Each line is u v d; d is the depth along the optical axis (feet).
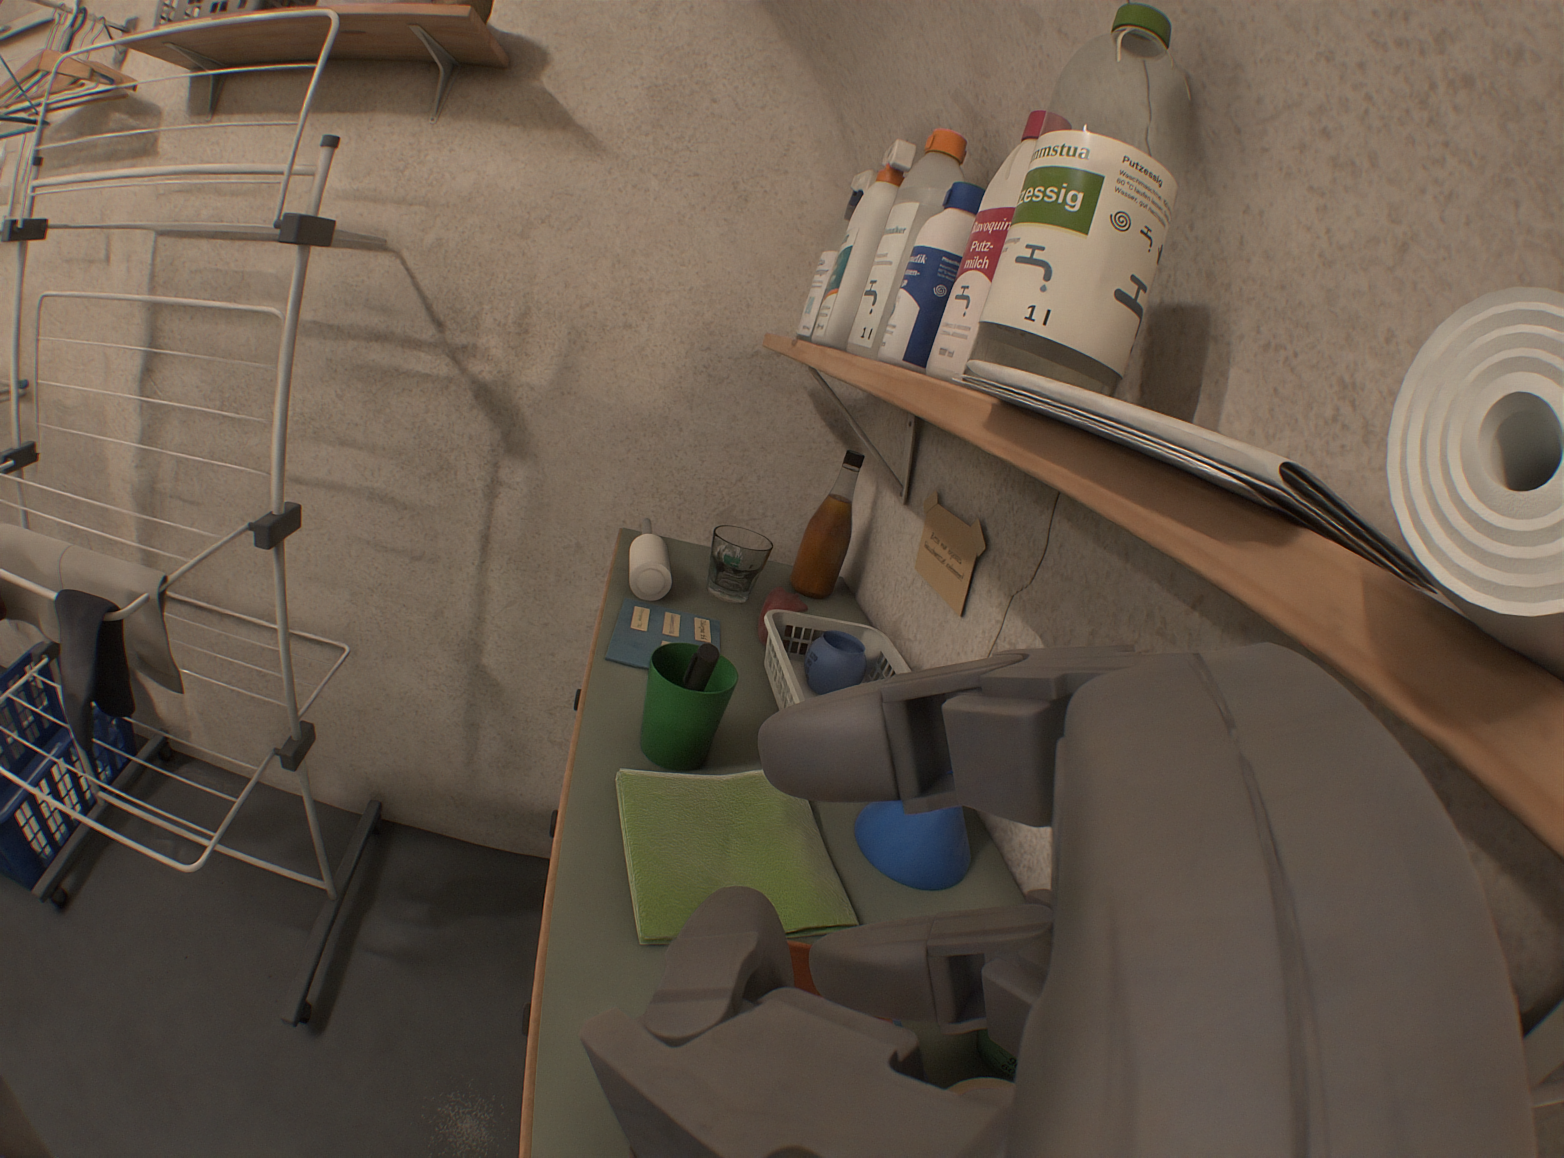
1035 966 0.322
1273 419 0.918
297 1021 2.244
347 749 3.818
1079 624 1.587
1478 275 0.422
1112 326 0.847
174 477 2.782
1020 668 0.337
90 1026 1.428
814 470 3.554
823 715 0.403
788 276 3.078
